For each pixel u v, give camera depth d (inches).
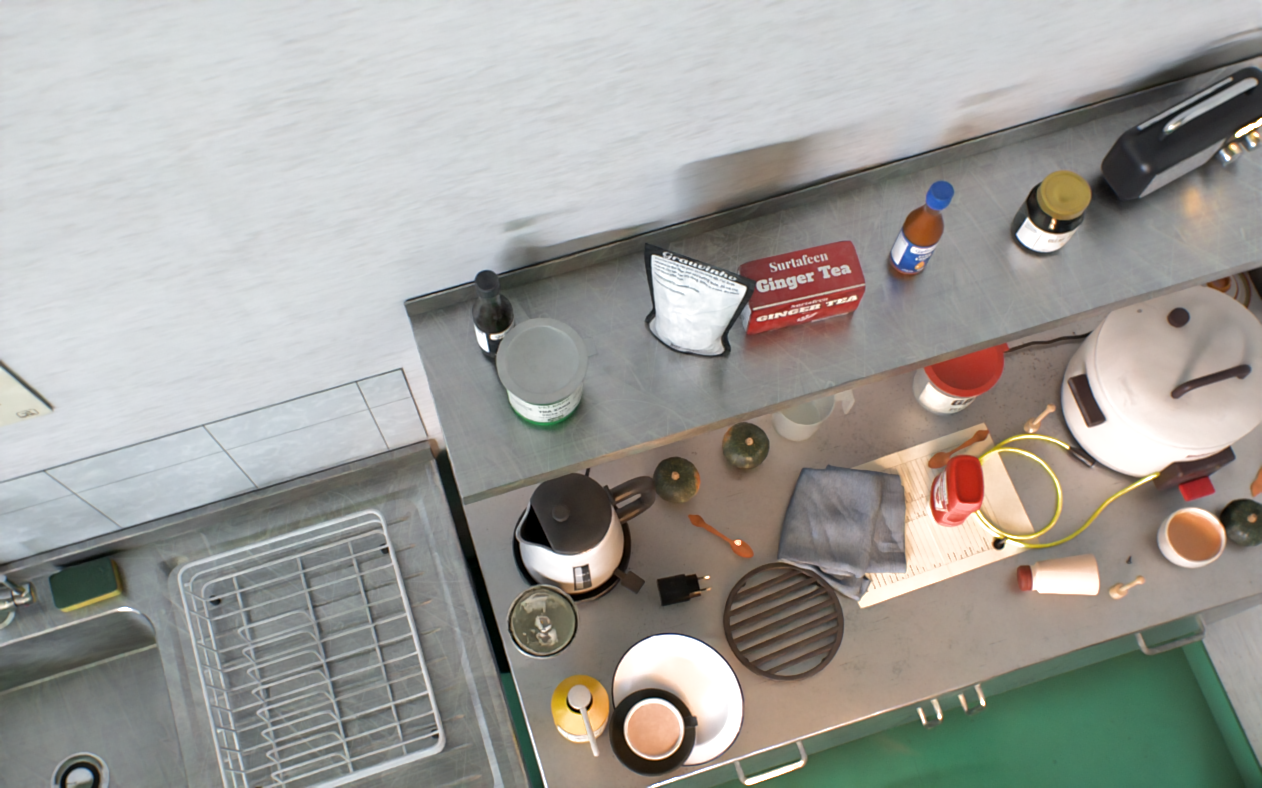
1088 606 86.37
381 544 86.21
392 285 64.90
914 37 58.50
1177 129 67.14
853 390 90.31
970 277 69.22
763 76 57.53
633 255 69.31
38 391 63.99
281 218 56.16
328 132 51.46
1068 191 66.43
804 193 69.06
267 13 44.24
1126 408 81.83
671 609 85.88
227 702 83.08
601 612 85.76
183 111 47.64
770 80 58.02
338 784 81.80
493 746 83.31
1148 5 62.58
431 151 54.89
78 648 89.61
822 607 85.39
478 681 84.43
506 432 66.47
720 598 86.13
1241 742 114.85
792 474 88.57
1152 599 86.57
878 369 67.71
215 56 45.44
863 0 54.52
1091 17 61.90
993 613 86.14
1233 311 83.13
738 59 55.65
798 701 84.35
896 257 68.09
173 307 60.39
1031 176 70.92
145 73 45.19
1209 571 87.15
